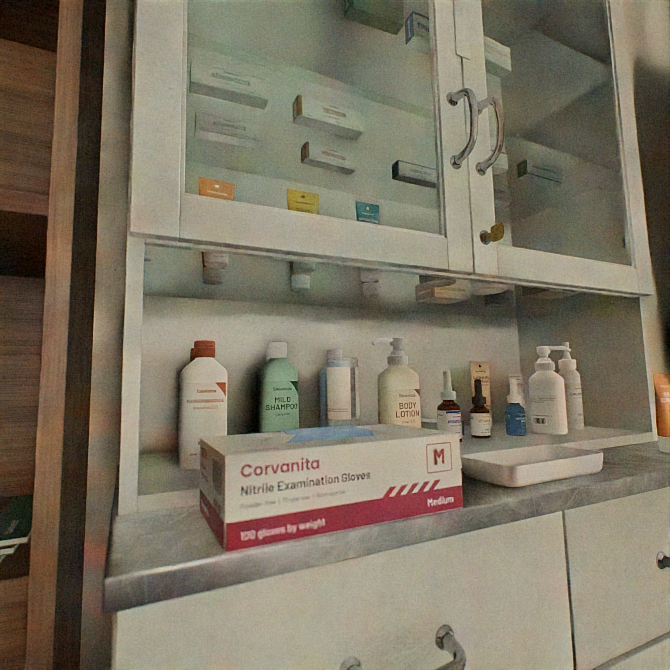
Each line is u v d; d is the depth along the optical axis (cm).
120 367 69.0
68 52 42.0
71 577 47.9
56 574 37.2
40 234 44.9
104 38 71.2
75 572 51.9
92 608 63.9
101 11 63.9
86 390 58.8
